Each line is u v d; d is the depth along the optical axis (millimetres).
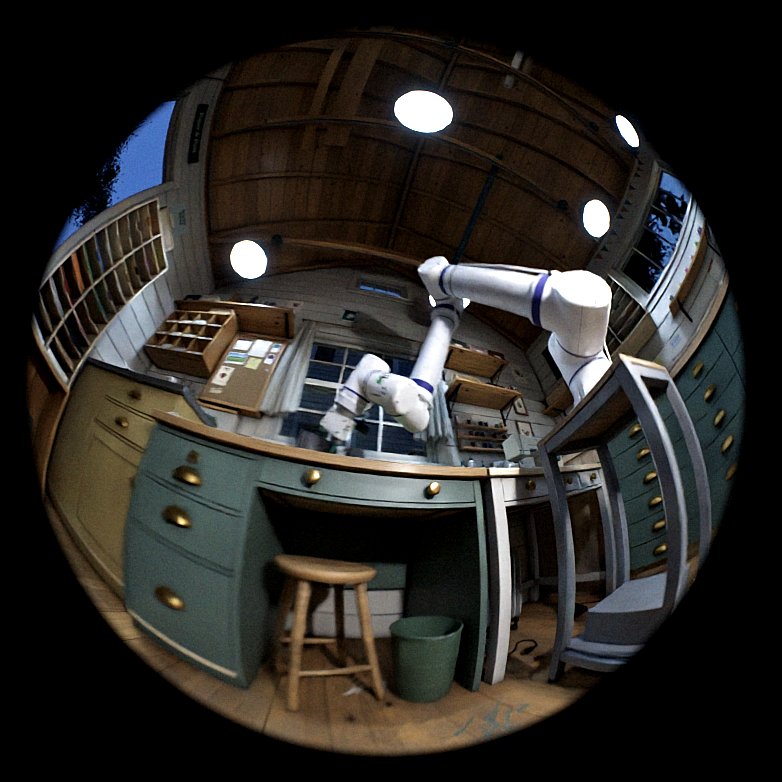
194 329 1168
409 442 3465
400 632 396
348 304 2044
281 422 1210
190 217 965
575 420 390
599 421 423
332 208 1942
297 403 1158
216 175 936
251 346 1353
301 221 1830
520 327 2397
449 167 1636
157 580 178
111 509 236
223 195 1158
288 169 1313
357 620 651
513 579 646
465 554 504
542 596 750
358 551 841
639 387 207
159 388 561
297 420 3190
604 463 457
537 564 888
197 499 362
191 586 224
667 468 121
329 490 482
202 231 1207
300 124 876
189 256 1192
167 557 236
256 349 1348
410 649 282
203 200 994
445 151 1501
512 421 1638
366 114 1041
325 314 1868
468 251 2234
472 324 2430
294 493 456
